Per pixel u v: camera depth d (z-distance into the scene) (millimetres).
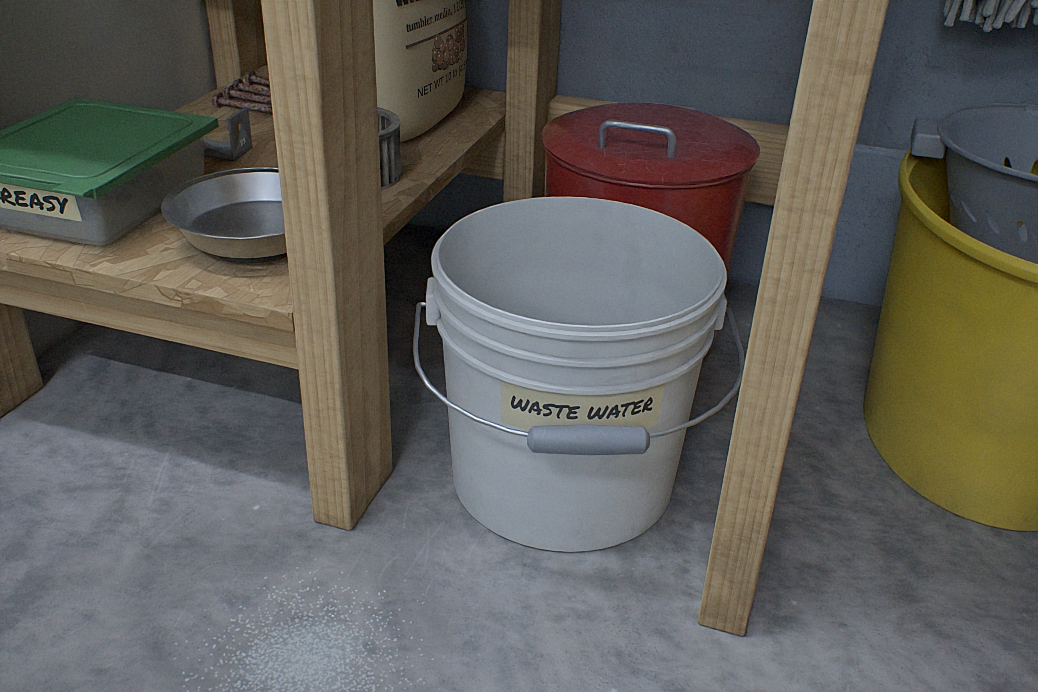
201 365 1077
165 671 731
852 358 1135
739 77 1157
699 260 856
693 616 793
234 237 783
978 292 803
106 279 806
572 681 735
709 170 960
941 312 846
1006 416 831
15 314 974
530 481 808
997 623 800
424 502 898
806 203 588
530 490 814
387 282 1252
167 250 843
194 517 871
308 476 924
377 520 876
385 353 856
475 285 907
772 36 1123
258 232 851
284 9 634
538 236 926
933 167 1013
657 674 743
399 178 991
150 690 717
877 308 1237
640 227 905
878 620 797
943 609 810
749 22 1124
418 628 772
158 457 940
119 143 879
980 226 927
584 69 1211
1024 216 885
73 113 939
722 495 714
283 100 668
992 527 898
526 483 811
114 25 1089
